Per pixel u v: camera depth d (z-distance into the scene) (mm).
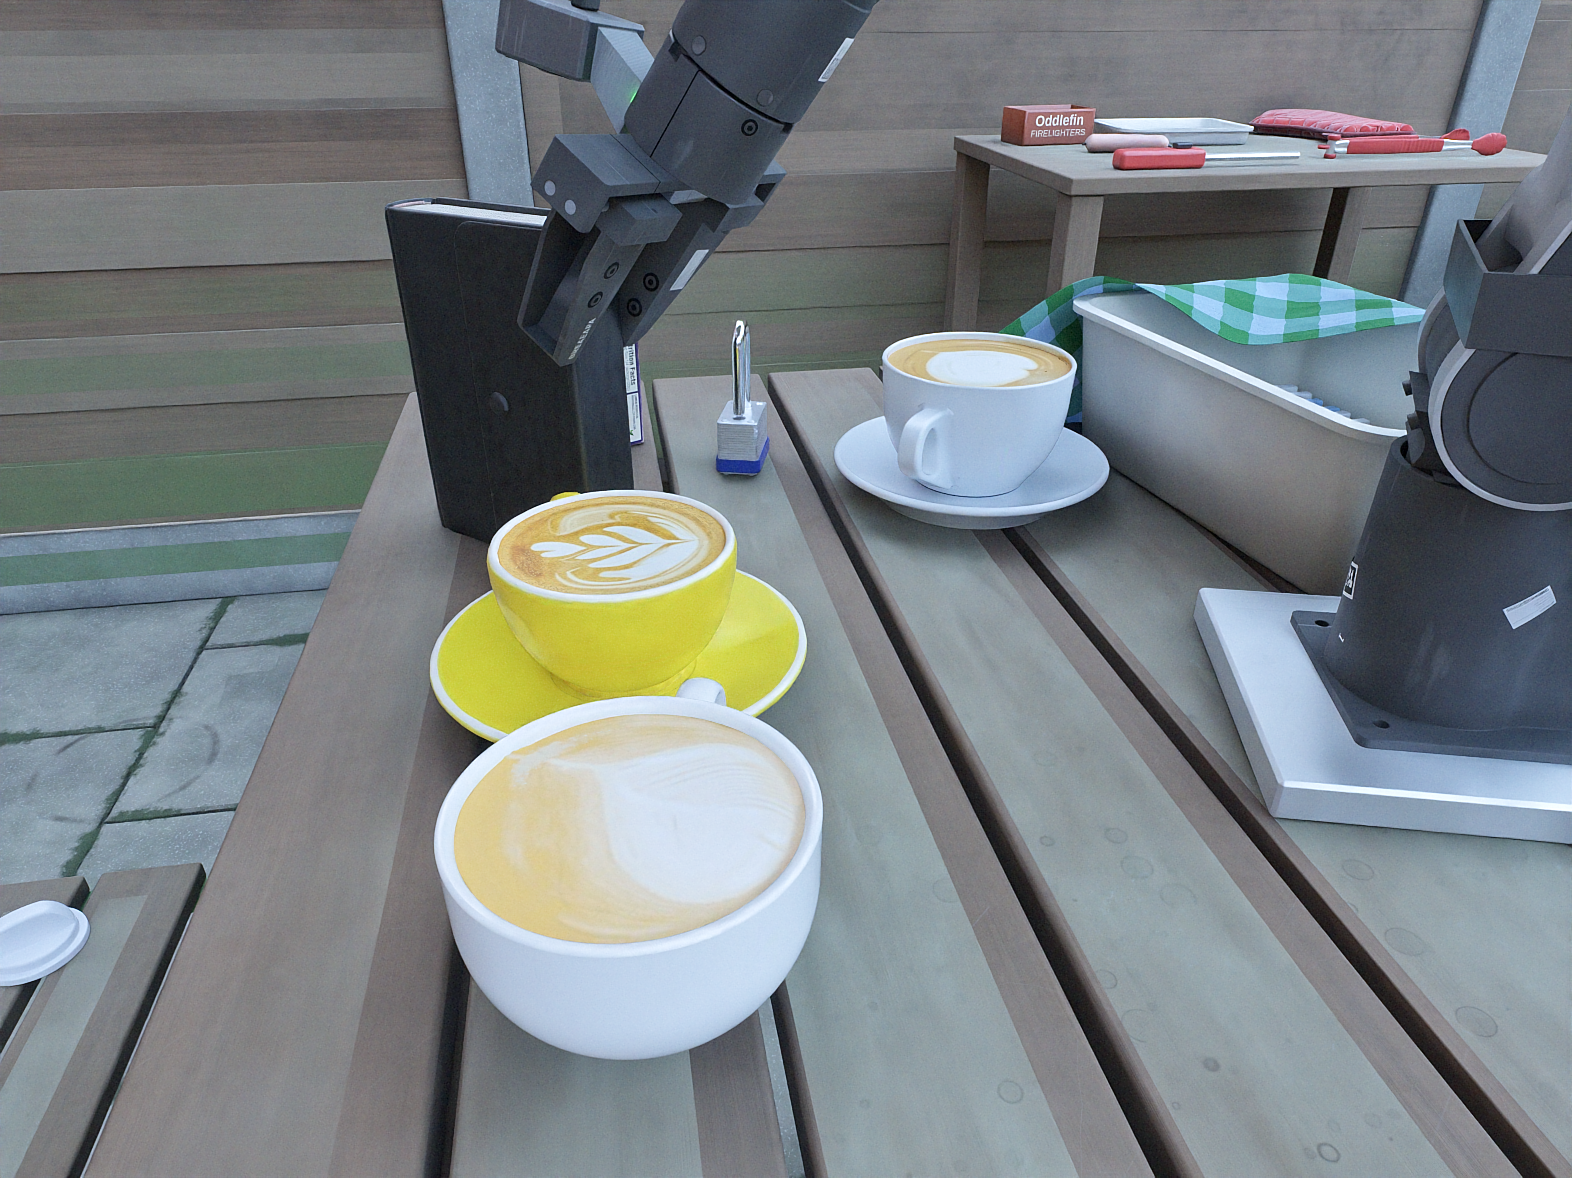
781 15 362
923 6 1683
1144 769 385
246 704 1680
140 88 1561
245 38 1552
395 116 1633
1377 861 344
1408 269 2050
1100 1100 269
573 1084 273
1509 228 349
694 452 655
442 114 1642
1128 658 450
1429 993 298
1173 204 1909
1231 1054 281
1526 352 301
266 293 1729
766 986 260
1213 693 427
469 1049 283
